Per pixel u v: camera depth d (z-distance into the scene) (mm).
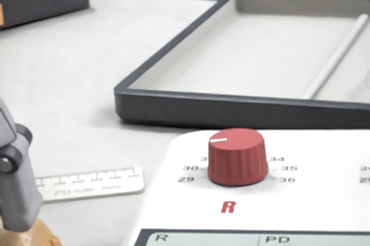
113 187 553
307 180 419
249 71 701
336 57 700
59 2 878
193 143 463
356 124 586
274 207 398
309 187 413
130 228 393
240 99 607
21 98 700
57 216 531
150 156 594
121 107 636
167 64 701
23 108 682
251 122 609
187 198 411
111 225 517
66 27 853
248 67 708
